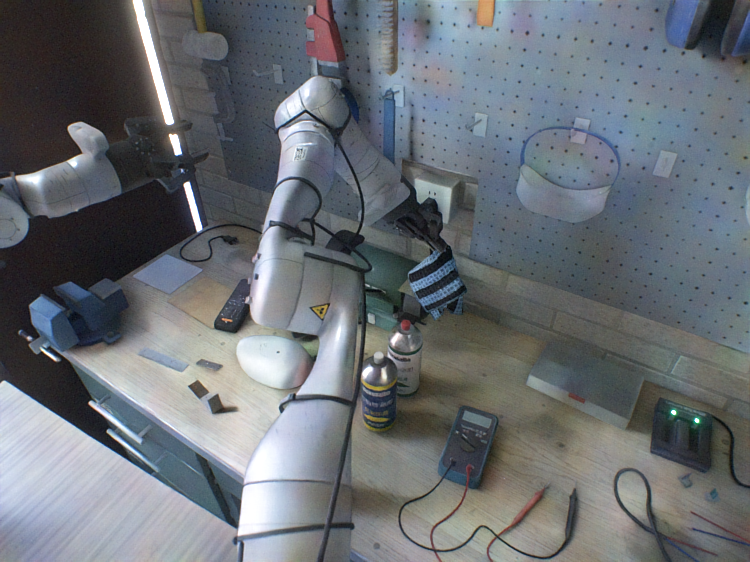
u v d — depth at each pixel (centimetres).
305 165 56.4
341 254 49.6
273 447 38.5
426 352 107.1
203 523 73.9
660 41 66.9
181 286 126.5
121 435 133.8
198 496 121.5
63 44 110.4
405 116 96.4
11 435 86.3
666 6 64.3
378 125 101.1
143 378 102.0
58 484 78.9
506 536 75.7
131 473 80.5
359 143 70.1
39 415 89.8
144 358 106.6
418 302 99.2
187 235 163.1
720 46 63.4
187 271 130.6
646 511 78.2
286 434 39.0
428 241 85.1
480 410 91.0
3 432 86.8
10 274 116.3
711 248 78.2
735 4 56.1
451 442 85.9
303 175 55.4
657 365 98.5
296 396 41.6
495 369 103.0
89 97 119.8
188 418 94.0
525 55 77.9
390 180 74.2
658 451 85.3
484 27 78.9
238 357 103.8
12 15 99.5
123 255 143.4
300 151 57.9
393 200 71.2
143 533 72.6
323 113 65.0
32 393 130.9
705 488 81.0
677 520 76.9
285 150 59.6
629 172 79.0
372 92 97.5
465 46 82.4
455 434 87.2
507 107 84.2
